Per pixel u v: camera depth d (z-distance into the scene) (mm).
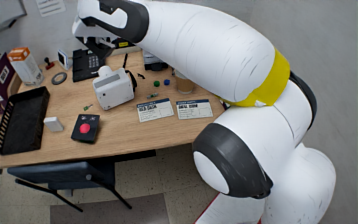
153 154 1523
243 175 196
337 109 653
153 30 256
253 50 190
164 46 260
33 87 939
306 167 209
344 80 594
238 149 200
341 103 628
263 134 208
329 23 598
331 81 664
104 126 800
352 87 560
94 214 1207
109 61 1064
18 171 586
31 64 847
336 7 536
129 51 1105
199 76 235
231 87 209
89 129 738
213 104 887
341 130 642
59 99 886
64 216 1168
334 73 639
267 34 1046
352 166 585
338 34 570
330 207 699
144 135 781
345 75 585
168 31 247
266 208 278
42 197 1231
